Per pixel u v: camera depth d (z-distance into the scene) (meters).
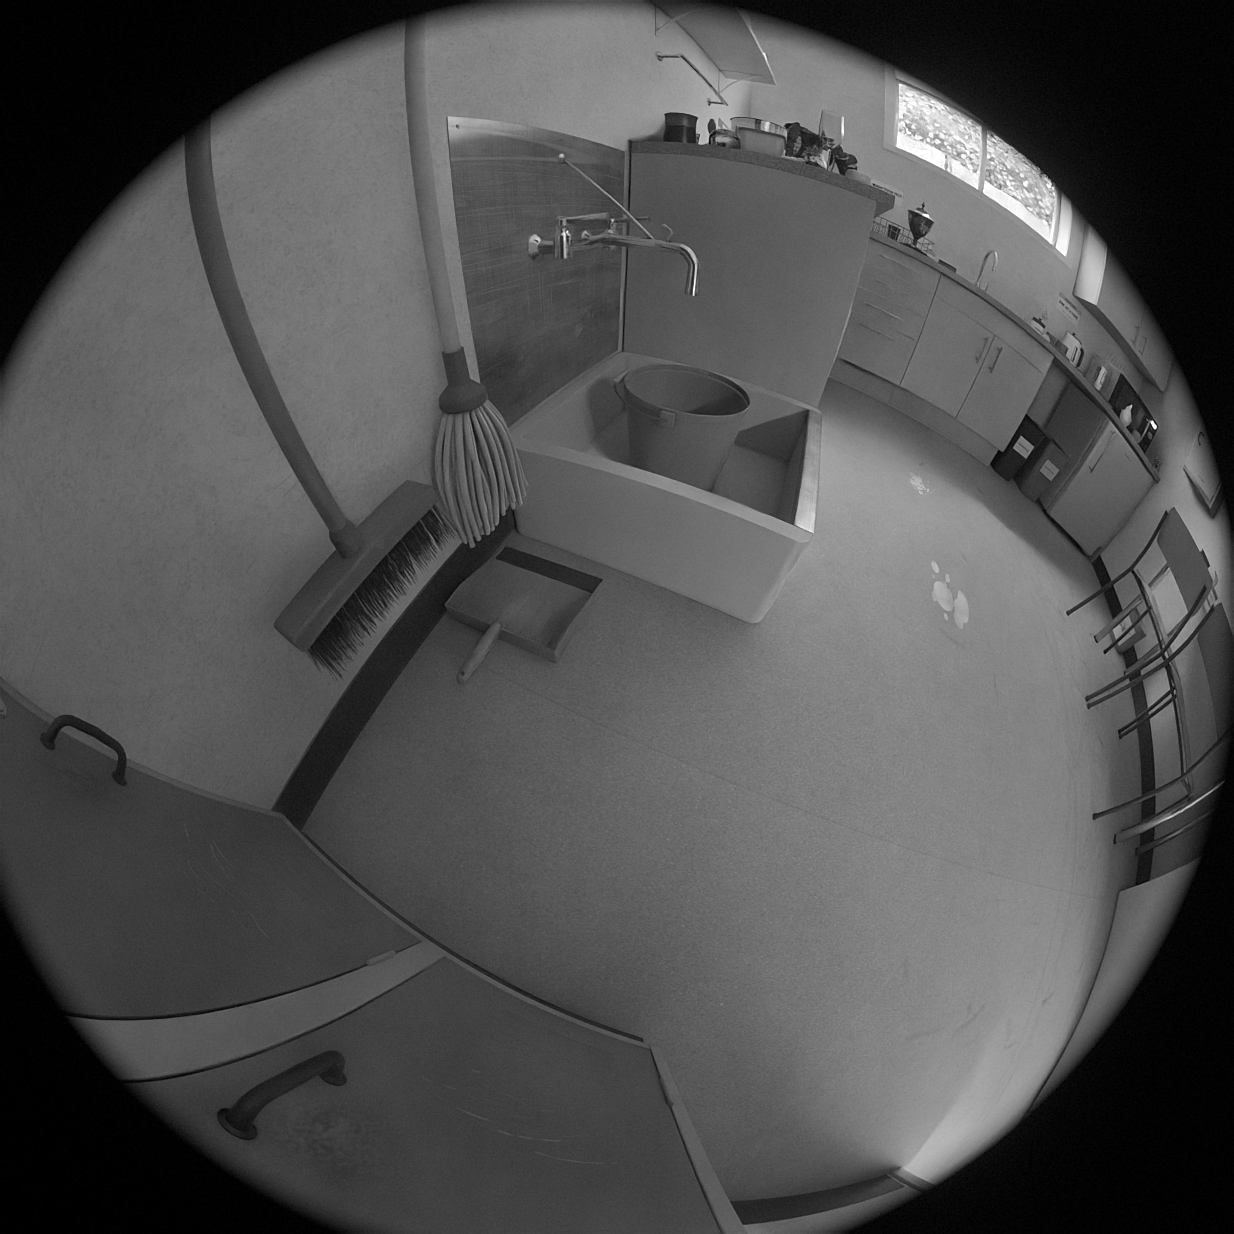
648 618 0.780
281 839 0.397
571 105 0.232
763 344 0.776
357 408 0.394
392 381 0.419
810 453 0.694
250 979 0.131
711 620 0.779
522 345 0.610
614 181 0.481
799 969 0.438
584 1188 0.062
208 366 0.189
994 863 0.462
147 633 0.233
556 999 0.435
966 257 0.692
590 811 0.597
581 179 0.416
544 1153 0.095
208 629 0.314
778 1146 0.208
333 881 0.399
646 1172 0.083
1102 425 0.521
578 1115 0.153
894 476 1.109
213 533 0.284
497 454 0.537
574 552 0.856
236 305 0.144
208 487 0.257
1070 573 0.957
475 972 0.383
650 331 0.886
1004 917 0.383
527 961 0.469
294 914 0.260
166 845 0.176
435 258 0.286
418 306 0.378
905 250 0.733
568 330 0.706
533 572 0.833
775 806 0.591
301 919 0.261
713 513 0.601
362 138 0.115
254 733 0.419
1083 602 0.723
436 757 0.637
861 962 0.424
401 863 0.540
